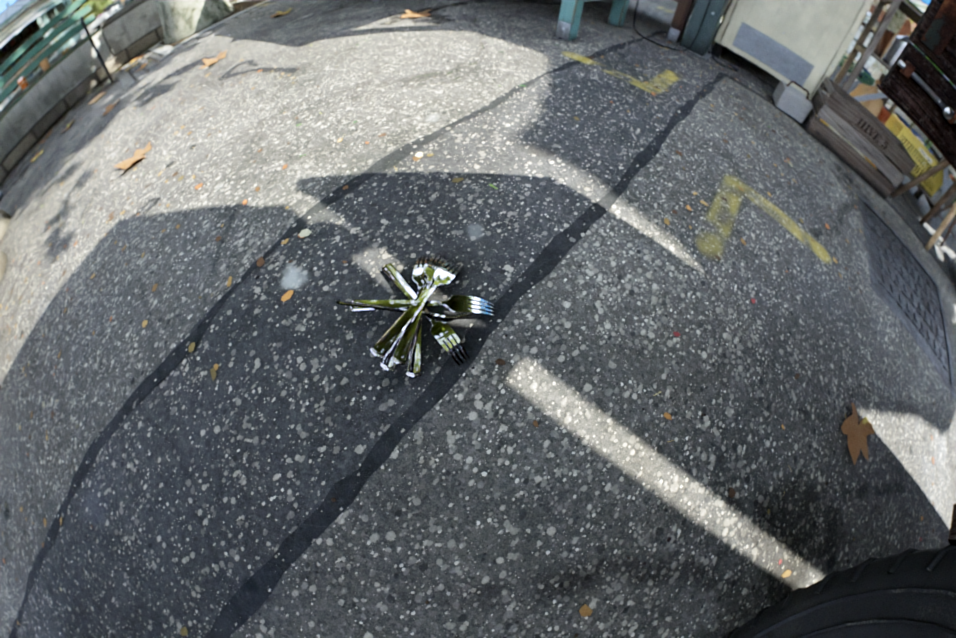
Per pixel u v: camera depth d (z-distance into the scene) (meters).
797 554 0.349
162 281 0.490
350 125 0.693
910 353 0.532
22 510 0.228
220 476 0.366
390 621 0.314
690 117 0.828
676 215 0.621
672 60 1.063
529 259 0.545
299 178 0.609
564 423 0.436
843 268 0.624
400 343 0.427
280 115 0.723
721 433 0.437
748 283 0.562
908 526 0.338
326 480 0.384
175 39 1.330
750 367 0.486
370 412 0.427
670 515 0.386
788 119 0.999
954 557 0.075
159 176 0.627
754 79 1.168
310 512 0.364
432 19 1.076
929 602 0.072
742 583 0.338
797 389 0.472
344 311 0.486
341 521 0.364
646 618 0.325
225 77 0.879
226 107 0.766
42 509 0.253
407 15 1.098
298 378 0.438
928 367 0.518
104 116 0.889
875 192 0.887
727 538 0.369
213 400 0.411
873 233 0.739
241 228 0.549
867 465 0.407
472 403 0.441
